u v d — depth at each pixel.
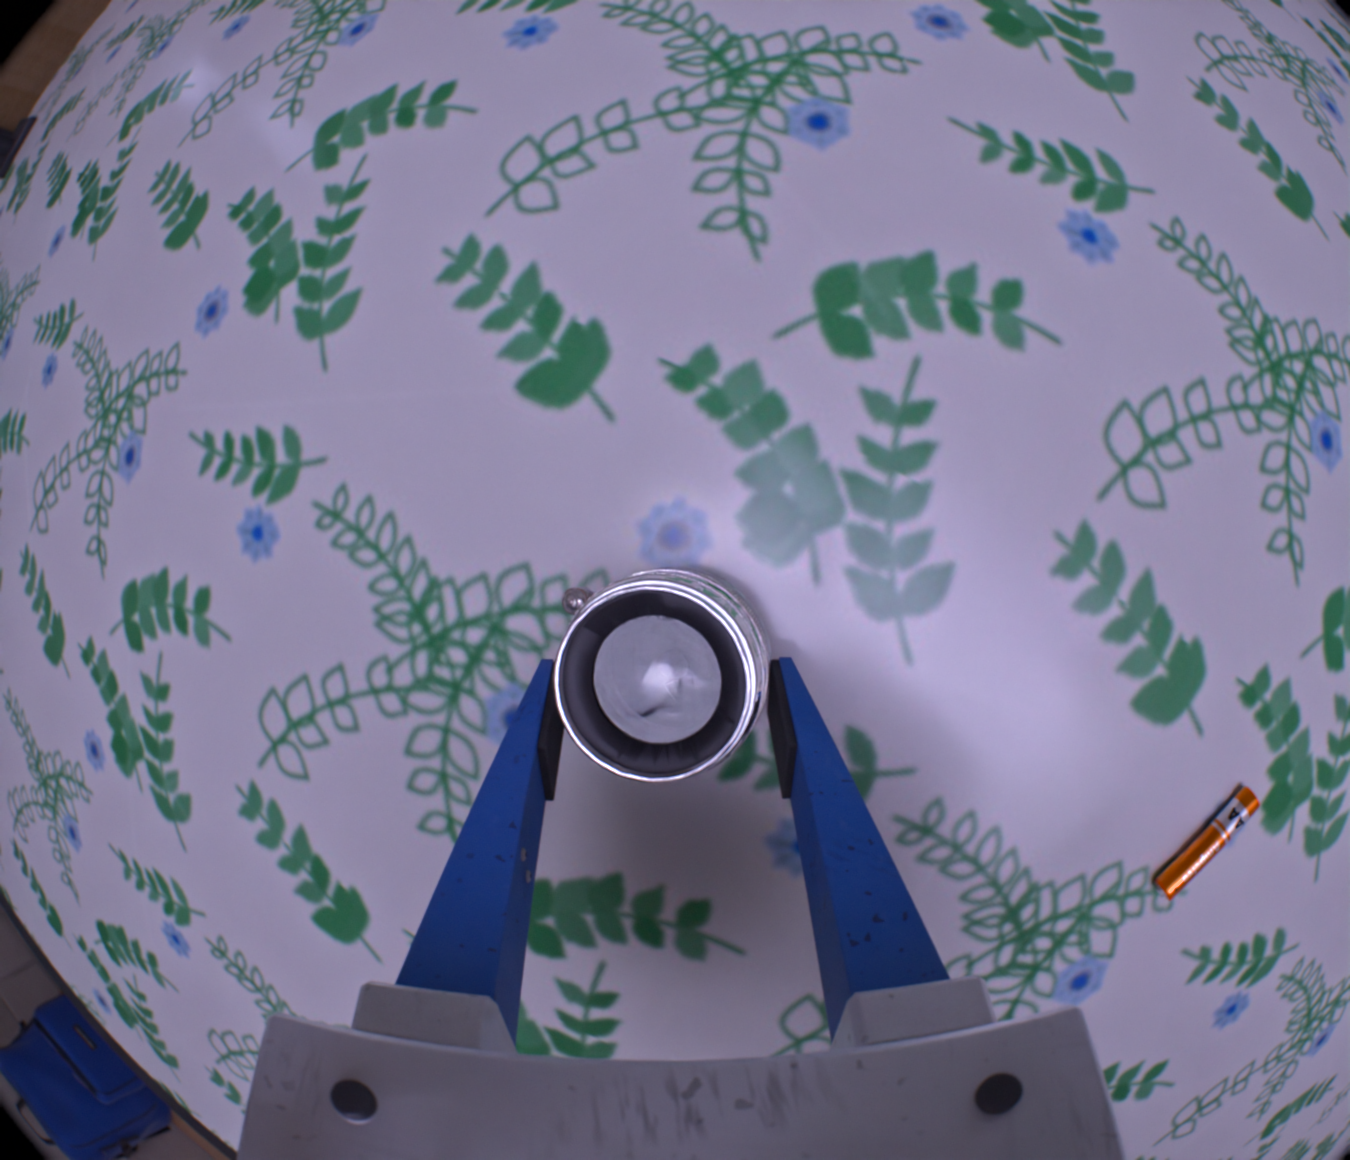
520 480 0.215
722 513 0.208
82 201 0.246
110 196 0.241
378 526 0.222
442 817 0.223
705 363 0.206
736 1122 0.070
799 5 0.196
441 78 0.214
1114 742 0.195
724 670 0.165
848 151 0.198
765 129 0.201
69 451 0.245
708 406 0.207
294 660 0.228
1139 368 0.189
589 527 0.213
